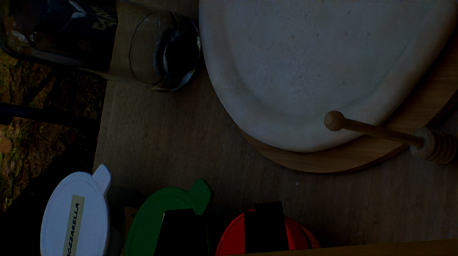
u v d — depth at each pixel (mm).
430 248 117
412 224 689
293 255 118
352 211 730
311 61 766
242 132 823
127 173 942
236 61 828
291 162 773
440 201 675
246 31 828
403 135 646
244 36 829
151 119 928
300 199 771
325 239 746
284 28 794
